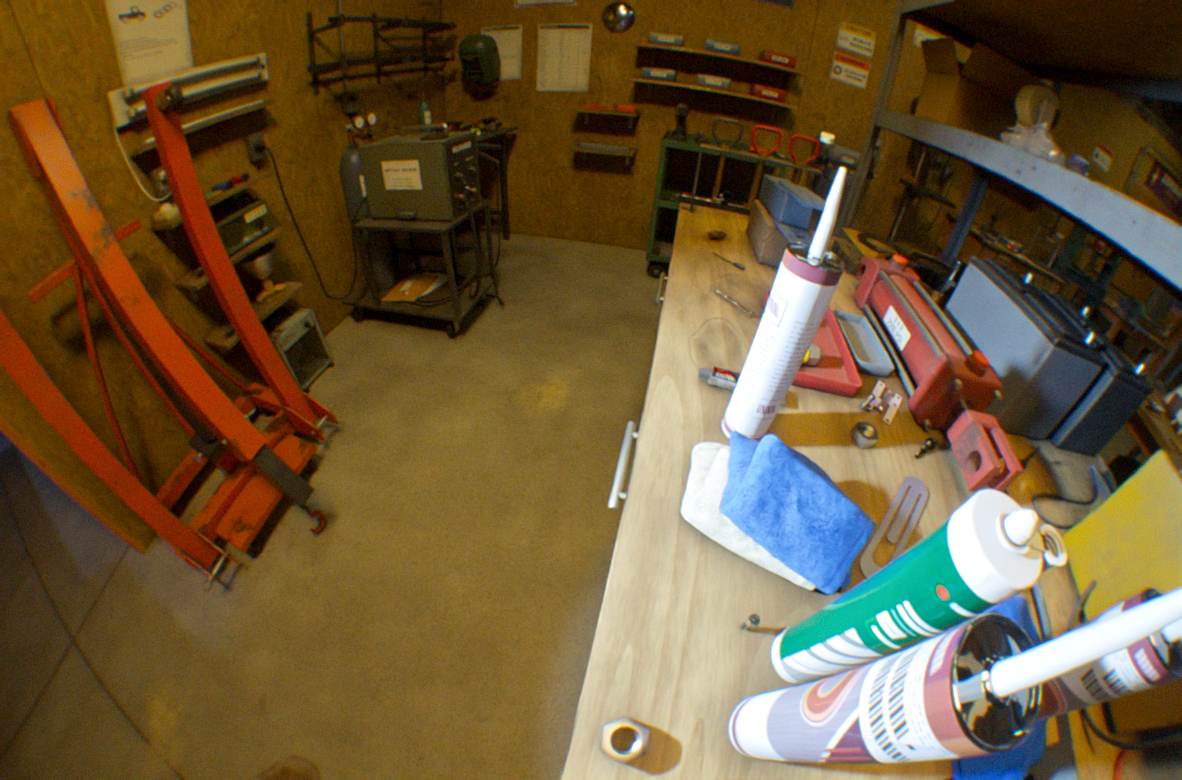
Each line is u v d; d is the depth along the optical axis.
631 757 0.189
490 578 1.111
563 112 2.317
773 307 0.315
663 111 2.201
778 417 0.449
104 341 0.694
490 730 0.782
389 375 1.734
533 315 2.161
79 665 0.431
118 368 0.767
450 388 1.702
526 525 1.258
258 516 1.003
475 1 1.824
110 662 0.510
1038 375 0.369
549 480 1.397
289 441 1.243
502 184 2.615
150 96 0.447
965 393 0.397
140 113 0.552
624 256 2.808
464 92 2.293
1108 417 0.350
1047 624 0.227
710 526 0.318
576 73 2.118
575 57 2.044
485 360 1.856
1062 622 0.221
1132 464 1.106
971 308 0.518
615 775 0.189
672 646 0.262
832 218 0.258
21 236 0.320
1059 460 0.407
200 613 0.798
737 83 1.977
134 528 0.826
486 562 1.148
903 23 0.628
